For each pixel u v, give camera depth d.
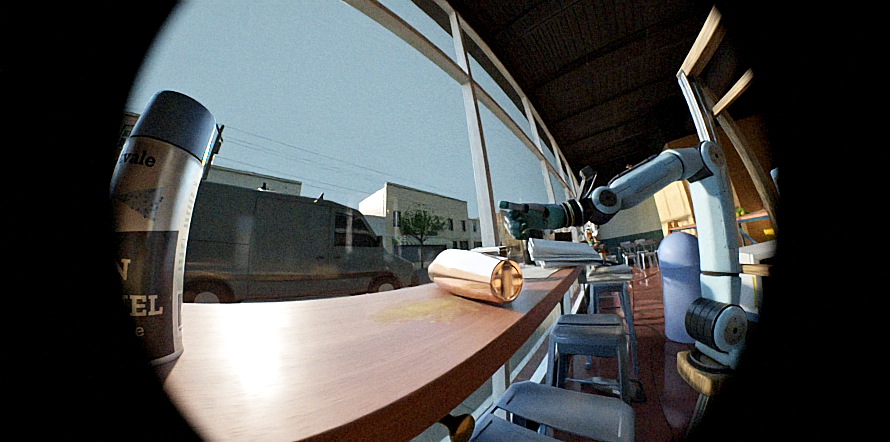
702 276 0.288
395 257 4.636
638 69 2.580
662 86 2.776
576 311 2.136
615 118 3.427
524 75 3.085
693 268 1.047
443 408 0.094
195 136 0.093
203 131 0.100
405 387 0.090
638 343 1.269
